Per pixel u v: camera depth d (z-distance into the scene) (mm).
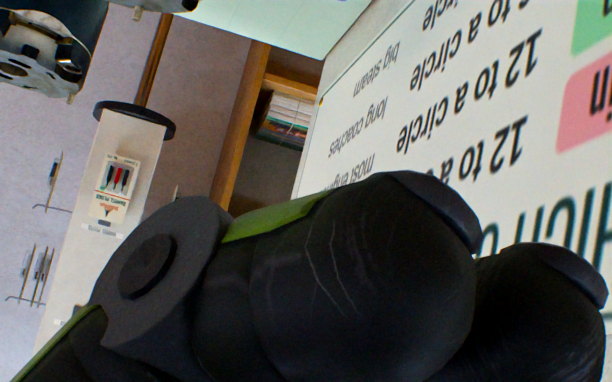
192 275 63
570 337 64
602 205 302
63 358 67
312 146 830
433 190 59
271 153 2421
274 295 58
